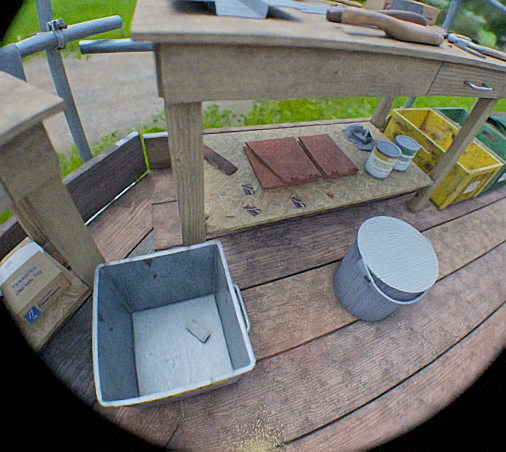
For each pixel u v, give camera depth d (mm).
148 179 1204
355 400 669
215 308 822
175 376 658
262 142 1125
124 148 1038
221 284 701
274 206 905
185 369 676
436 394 680
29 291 512
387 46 512
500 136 1584
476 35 28158
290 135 1265
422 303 929
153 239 978
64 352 634
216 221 822
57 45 682
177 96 447
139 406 521
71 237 517
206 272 754
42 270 557
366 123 1482
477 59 644
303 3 781
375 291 712
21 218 612
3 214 3408
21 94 364
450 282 1012
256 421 607
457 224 1280
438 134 1641
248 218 850
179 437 544
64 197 470
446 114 1786
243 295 873
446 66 633
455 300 950
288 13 602
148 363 669
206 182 944
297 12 635
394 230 831
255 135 1220
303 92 537
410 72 605
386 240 796
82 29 730
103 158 951
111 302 605
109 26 814
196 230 758
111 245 927
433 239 1181
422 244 801
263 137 1217
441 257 1106
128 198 1103
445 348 802
